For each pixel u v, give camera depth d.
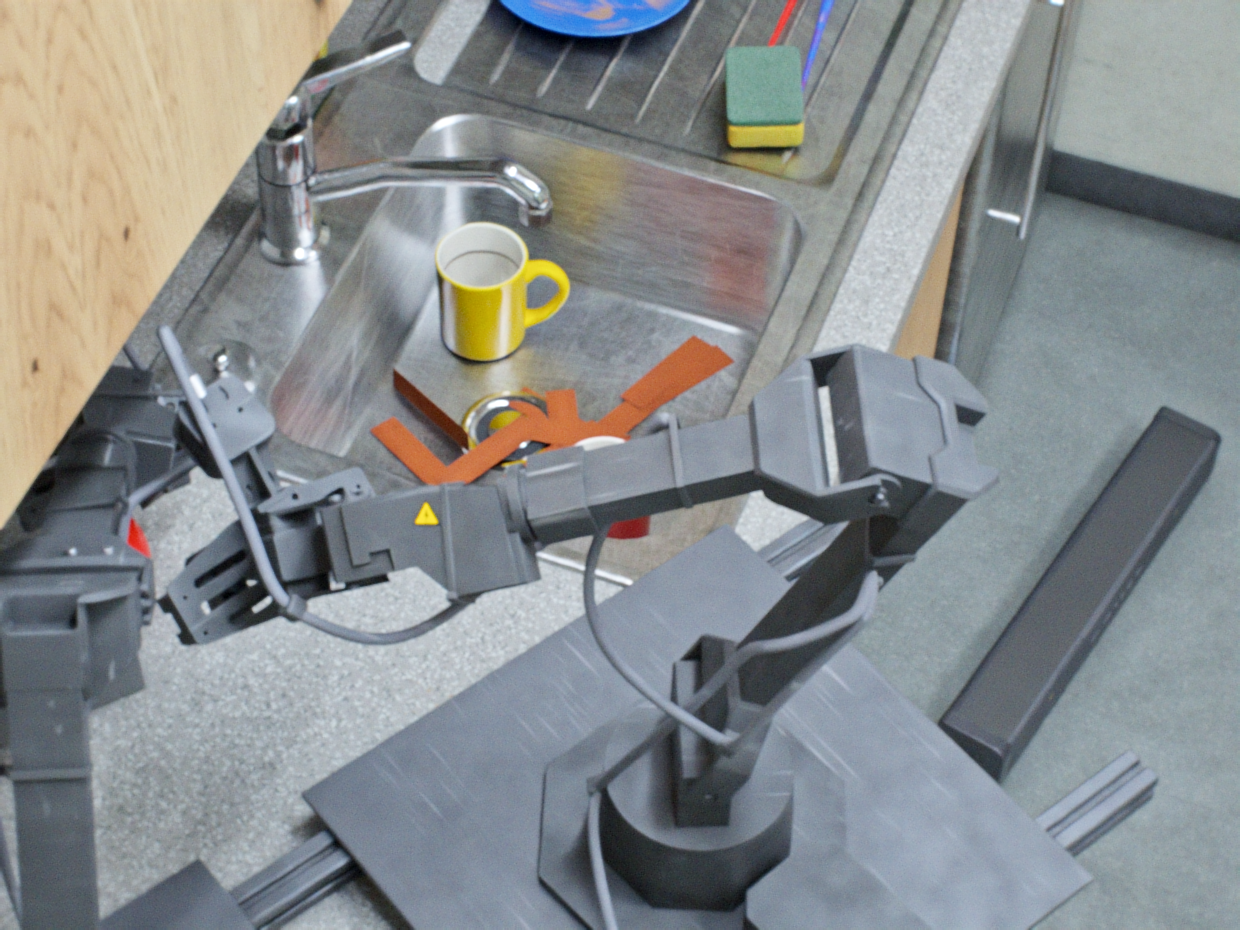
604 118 2.253
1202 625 3.034
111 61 1.272
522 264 2.222
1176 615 3.042
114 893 1.751
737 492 1.432
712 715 1.605
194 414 1.517
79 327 1.324
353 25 2.319
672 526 1.958
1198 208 3.417
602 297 2.330
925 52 2.303
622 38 2.316
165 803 1.797
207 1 1.361
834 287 2.118
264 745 1.829
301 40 1.504
